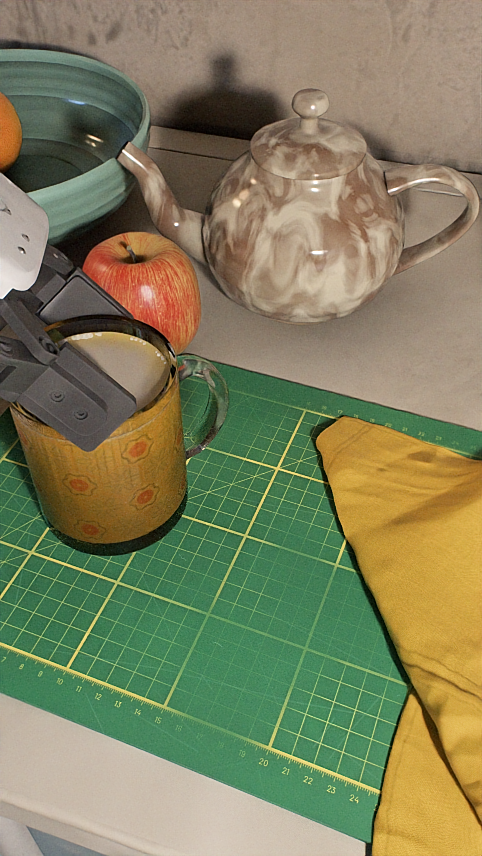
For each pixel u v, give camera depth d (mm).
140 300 471
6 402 499
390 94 676
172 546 420
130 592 402
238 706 361
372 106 687
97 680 370
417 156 706
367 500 428
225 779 340
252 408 489
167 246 492
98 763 348
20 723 361
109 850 343
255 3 659
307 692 366
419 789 334
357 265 490
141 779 344
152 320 478
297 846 325
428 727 352
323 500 440
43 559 416
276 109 715
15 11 730
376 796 335
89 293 396
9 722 361
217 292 574
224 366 515
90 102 679
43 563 414
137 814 334
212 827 330
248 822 332
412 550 400
